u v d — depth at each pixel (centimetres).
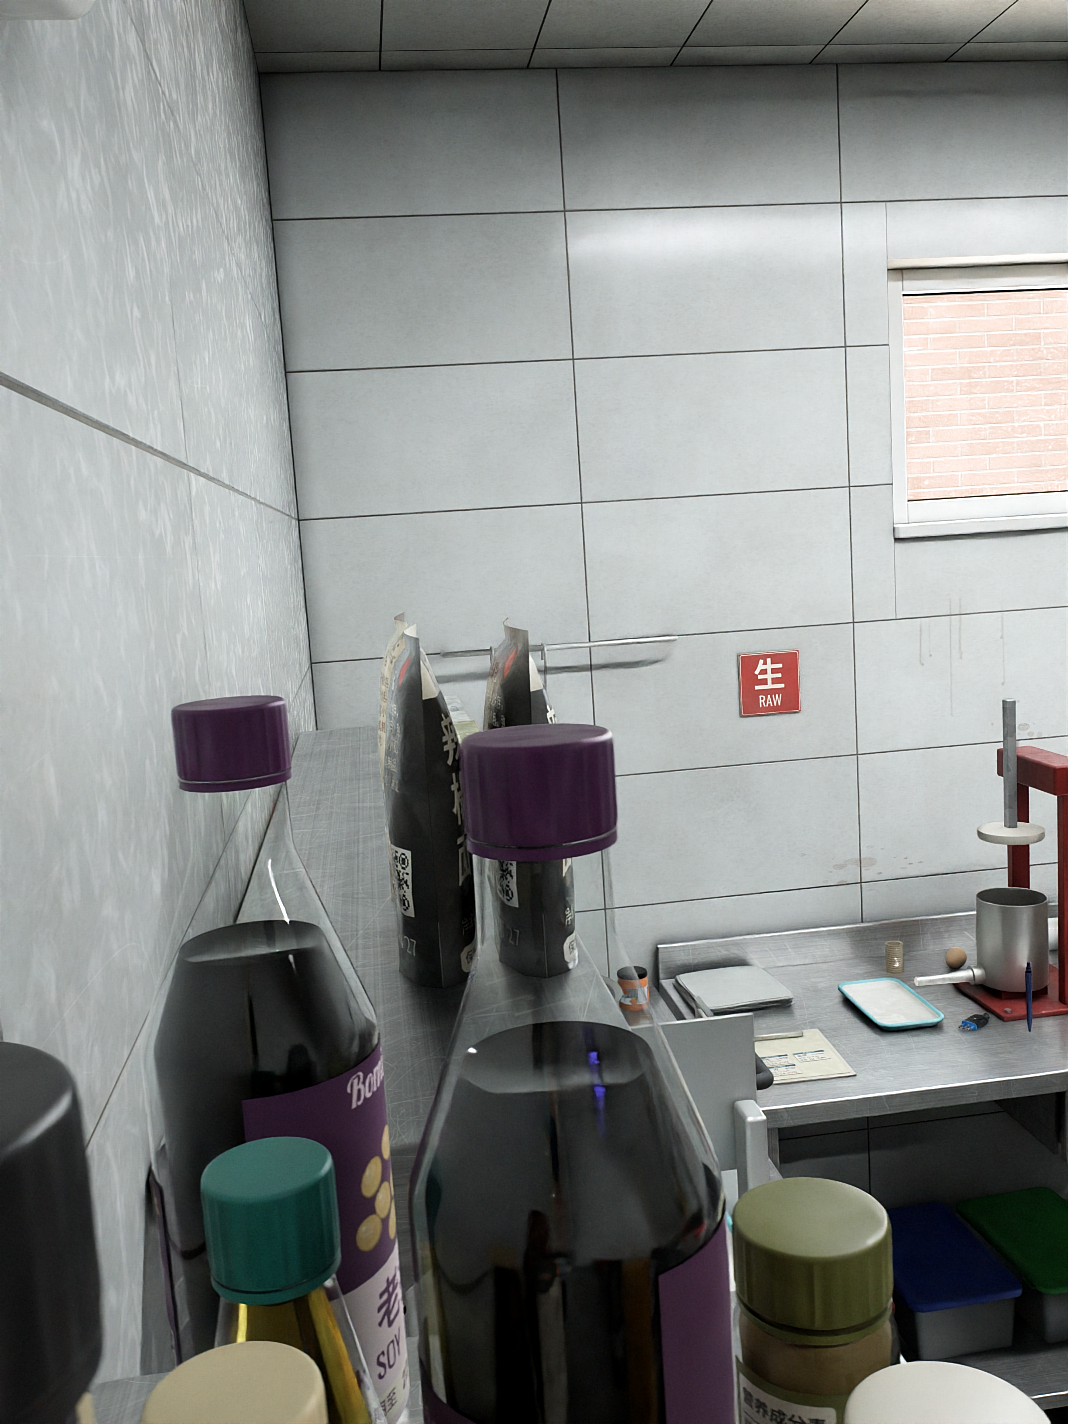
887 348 273.7
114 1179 53.8
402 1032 75.6
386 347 259.3
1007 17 245.5
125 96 80.8
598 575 271.4
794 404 272.5
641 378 267.2
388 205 255.8
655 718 277.1
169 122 102.3
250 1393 20.1
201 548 100.5
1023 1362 244.9
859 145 267.3
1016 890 264.0
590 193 261.0
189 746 34.7
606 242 262.7
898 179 269.4
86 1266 9.9
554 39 242.0
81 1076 49.8
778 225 267.1
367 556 264.1
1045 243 275.6
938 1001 259.8
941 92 268.3
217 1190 26.6
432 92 254.2
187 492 94.9
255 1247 26.4
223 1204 26.4
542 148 258.5
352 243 255.8
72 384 58.4
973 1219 271.3
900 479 288.7
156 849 70.0
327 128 252.4
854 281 270.9
